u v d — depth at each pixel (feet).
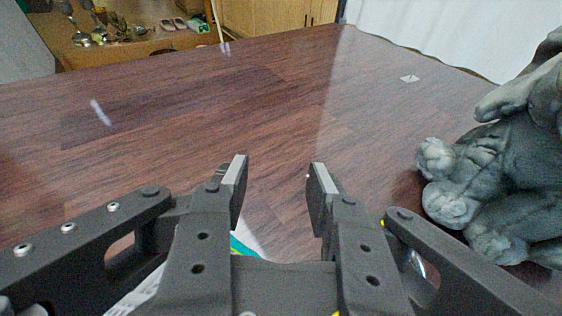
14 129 1.077
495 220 0.727
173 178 0.925
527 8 1.456
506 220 0.707
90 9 5.708
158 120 1.180
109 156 0.990
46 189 0.858
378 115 1.316
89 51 5.721
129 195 0.229
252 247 0.746
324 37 2.191
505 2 1.533
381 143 1.144
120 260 0.229
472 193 0.761
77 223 0.183
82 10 7.891
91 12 5.810
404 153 1.101
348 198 0.266
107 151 1.010
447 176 0.838
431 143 0.874
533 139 0.630
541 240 0.682
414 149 1.125
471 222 0.770
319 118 1.265
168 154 1.016
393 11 2.117
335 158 1.053
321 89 1.491
